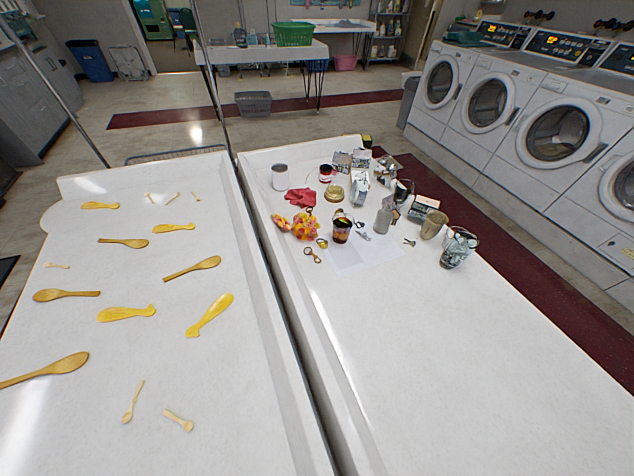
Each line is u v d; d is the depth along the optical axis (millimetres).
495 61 2094
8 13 2929
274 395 581
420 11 5419
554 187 1908
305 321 627
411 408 572
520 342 686
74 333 665
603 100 1556
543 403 587
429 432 543
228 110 3899
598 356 1465
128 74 4666
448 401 584
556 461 516
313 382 617
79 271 800
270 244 818
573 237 1891
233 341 663
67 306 717
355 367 628
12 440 512
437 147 2917
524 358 657
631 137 1484
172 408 558
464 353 661
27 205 2223
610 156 1558
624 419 570
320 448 459
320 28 4851
